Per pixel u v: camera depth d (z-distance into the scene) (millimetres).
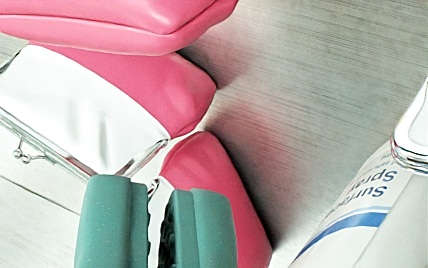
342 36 329
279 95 383
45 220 643
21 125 387
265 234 460
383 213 292
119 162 375
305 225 440
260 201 455
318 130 380
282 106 386
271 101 390
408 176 303
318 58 348
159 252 137
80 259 116
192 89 391
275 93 384
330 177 397
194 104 390
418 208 294
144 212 126
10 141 634
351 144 370
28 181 664
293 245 461
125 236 119
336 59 340
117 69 394
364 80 337
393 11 301
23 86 399
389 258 280
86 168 372
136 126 385
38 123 386
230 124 425
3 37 529
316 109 371
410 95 324
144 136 384
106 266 111
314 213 427
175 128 389
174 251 123
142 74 392
